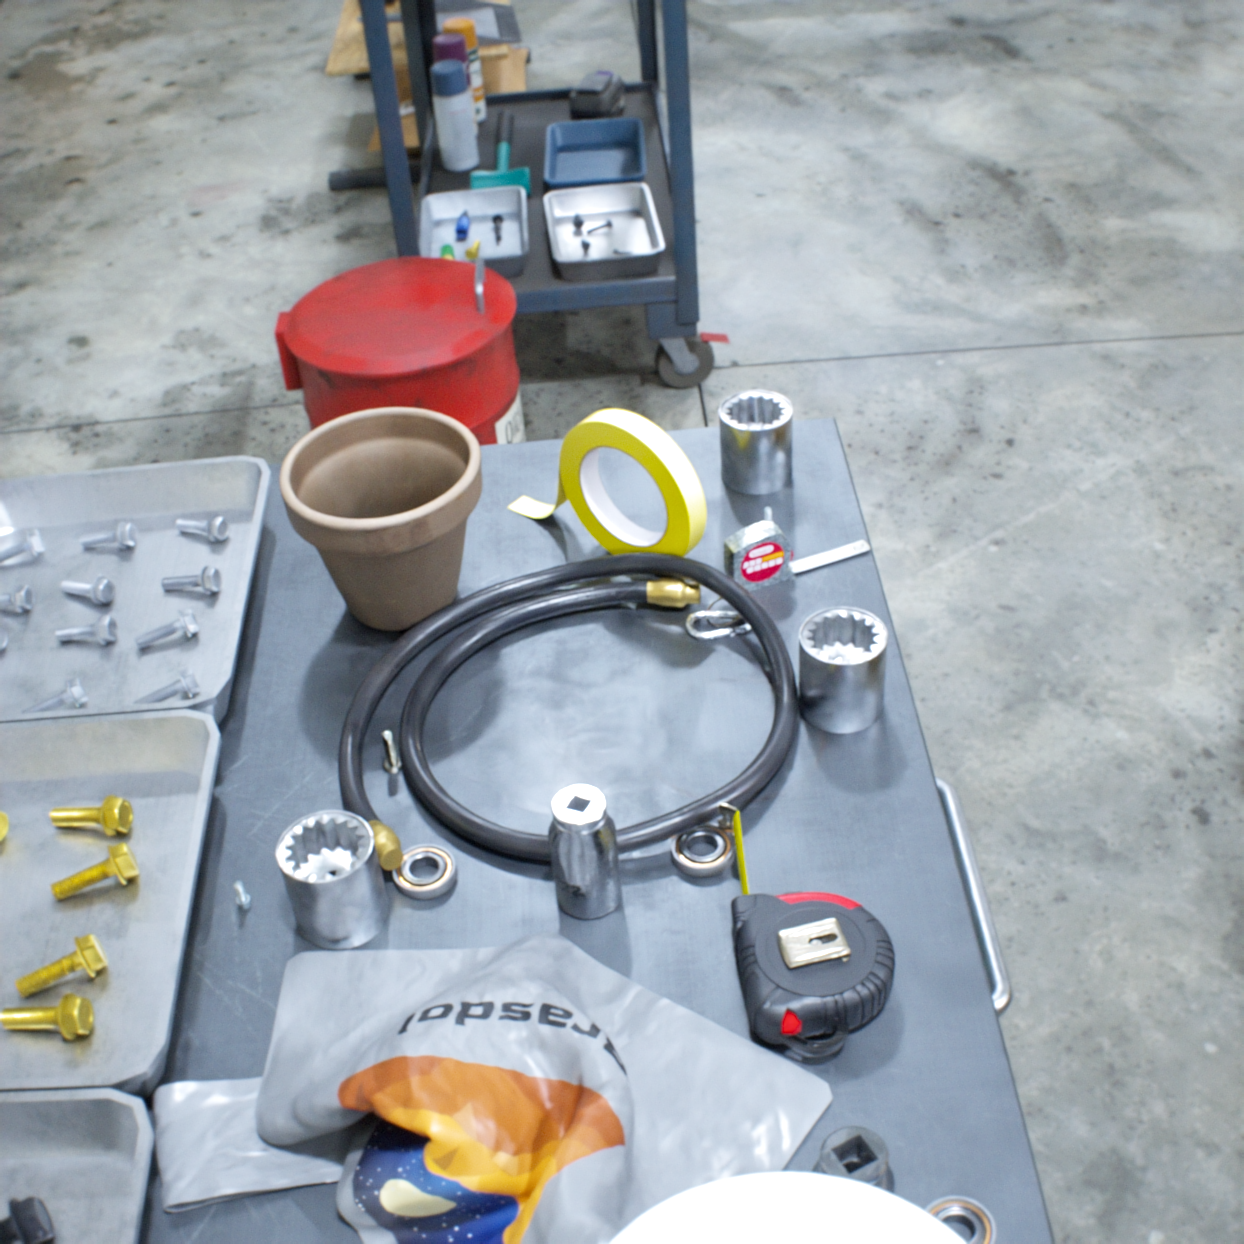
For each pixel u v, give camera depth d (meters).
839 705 0.854
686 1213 0.543
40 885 0.813
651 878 0.799
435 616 0.943
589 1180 0.602
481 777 0.860
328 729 0.895
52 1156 0.689
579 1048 0.657
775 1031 0.705
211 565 1.010
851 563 0.976
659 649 0.928
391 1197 0.639
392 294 2.222
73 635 0.957
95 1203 0.670
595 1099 0.635
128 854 0.803
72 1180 0.679
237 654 0.902
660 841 0.802
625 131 3.041
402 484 0.973
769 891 0.787
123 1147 0.686
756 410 1.040
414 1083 0.634
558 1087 0.659
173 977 0.724
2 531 1.054
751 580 0.957
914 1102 0.690
